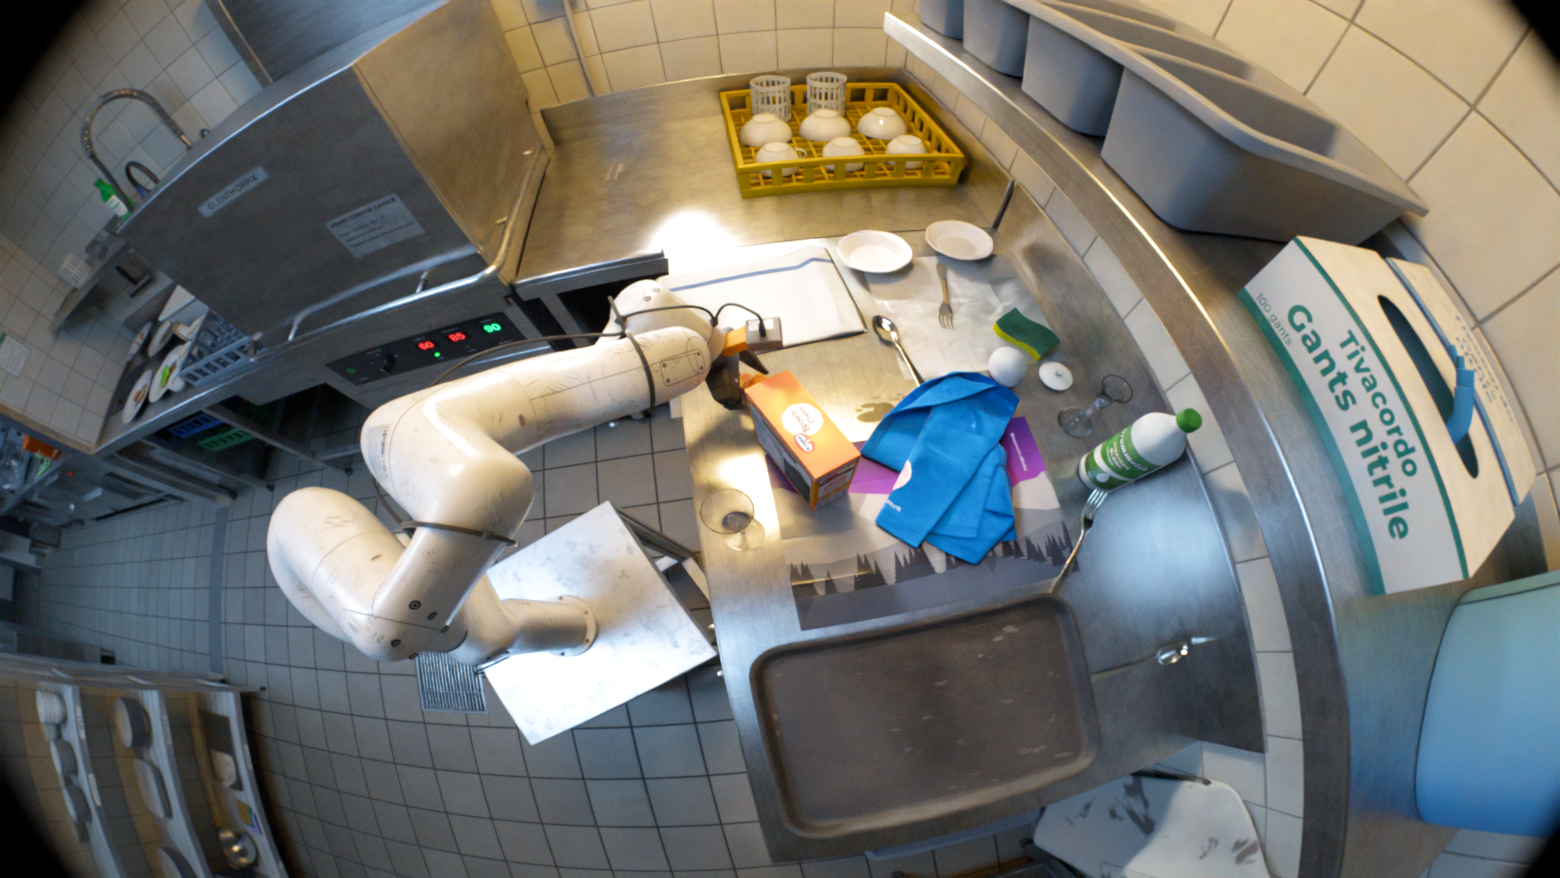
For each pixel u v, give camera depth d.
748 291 0.878
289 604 1.421
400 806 1.110
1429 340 0.139
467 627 0.438
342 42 0.543
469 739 1.264
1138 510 0.702
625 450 1.705
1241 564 0.503
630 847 1.129
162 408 0.848
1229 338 0.206
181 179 0.317
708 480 0.736
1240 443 0.205
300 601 0.260
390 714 1.274
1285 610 0.174
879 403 0.785
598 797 1.206
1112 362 0.722
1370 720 0.115
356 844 0.989
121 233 0.303
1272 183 0.181
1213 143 0.170
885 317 0.840
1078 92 0.253
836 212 0.980
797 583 0.672
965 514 0.692
